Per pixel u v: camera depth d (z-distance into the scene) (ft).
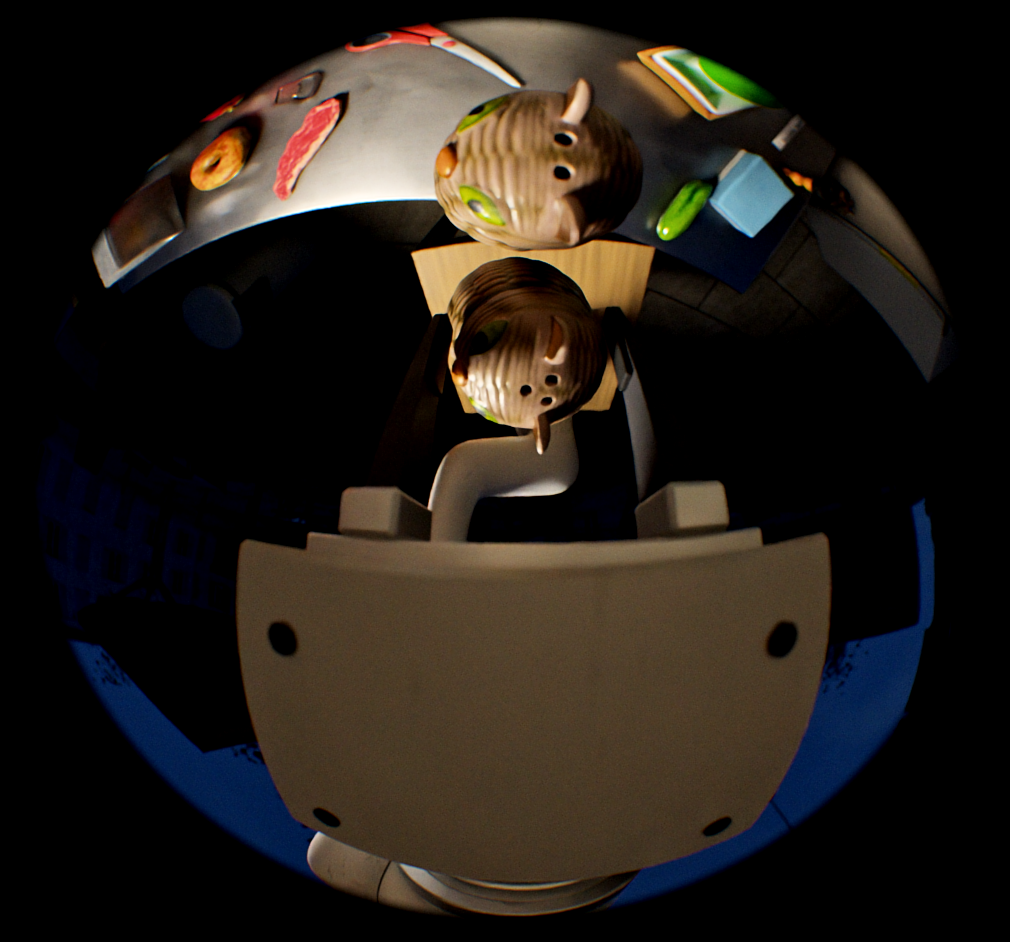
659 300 3.649
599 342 0.273
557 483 1.116
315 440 7.847
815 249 1.671
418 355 0.266
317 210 2.119
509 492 1.166
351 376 5.408
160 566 12.511
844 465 7.921
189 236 0.383
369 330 4.341
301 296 3.411
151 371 3.596
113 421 3.392
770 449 7.714
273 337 4.073
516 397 0.290
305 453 5.444
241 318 1.813
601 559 0.172
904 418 3.885
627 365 0.246
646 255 0.966
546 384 0.277
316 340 4.369
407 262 3.218
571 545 0.178
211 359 4.107
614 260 1.022
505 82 0.216
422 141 0.430
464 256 1.044
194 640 3.661
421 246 1.027
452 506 1.025
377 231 2.673
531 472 1.100
